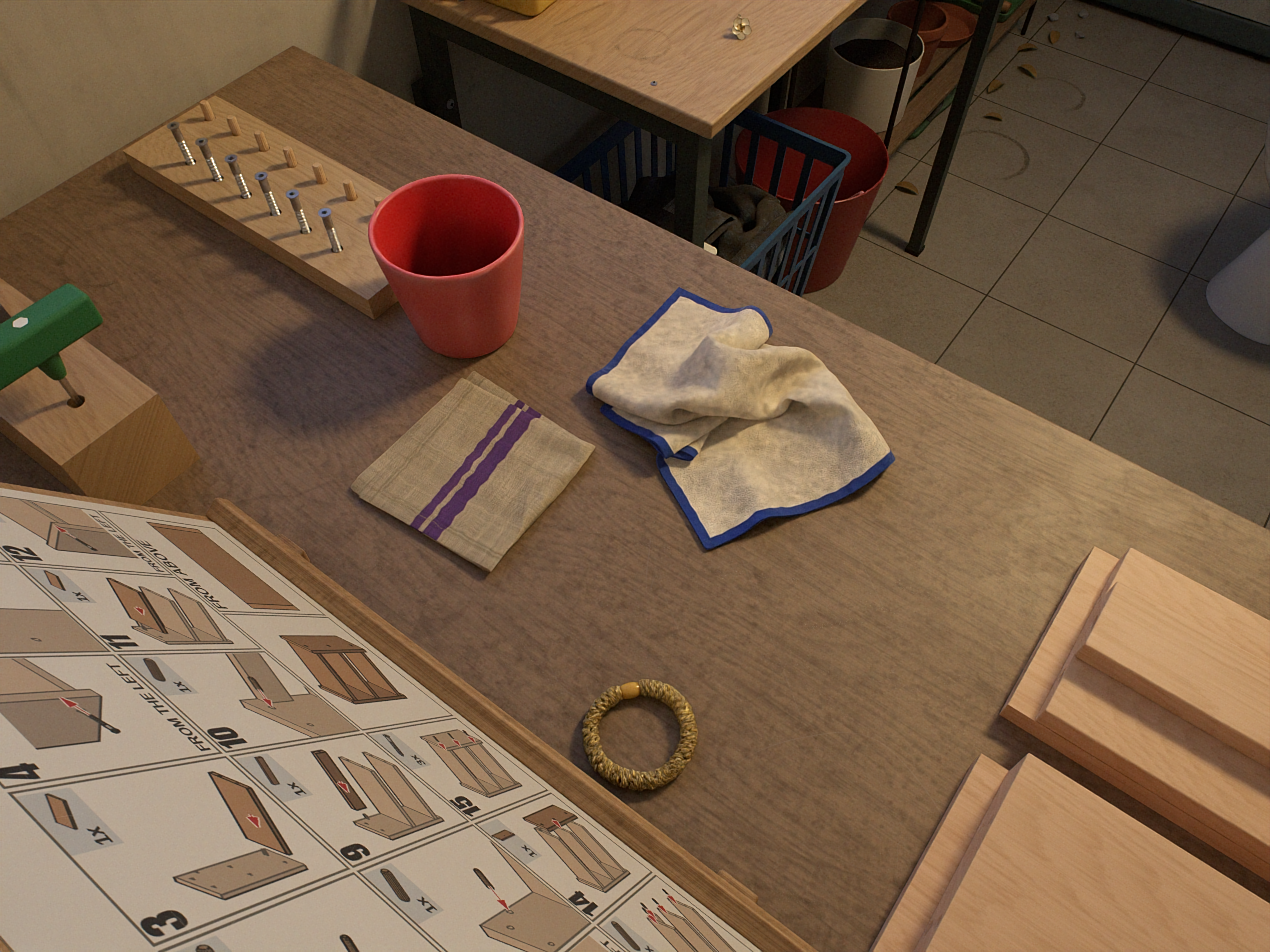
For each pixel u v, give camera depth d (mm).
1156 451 1641
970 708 548
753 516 610
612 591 592
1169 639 521
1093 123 2167
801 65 1991
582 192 809
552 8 973
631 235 778
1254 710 498
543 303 734
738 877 497
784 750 535
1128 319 1819
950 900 448
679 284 746
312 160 799
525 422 660
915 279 1881
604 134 1404
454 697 520
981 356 1766
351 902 305
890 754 533
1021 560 604
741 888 480
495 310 660
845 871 498
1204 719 500
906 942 464
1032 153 2106
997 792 503
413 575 599
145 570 459
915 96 2060
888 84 1885
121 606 409
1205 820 492
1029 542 612
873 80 1878
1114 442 1652
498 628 578
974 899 446
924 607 585
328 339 713
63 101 806
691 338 709
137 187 814
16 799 263
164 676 373
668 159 1574
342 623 548
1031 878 451
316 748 389
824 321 723
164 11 837
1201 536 614
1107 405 1699
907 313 1829
